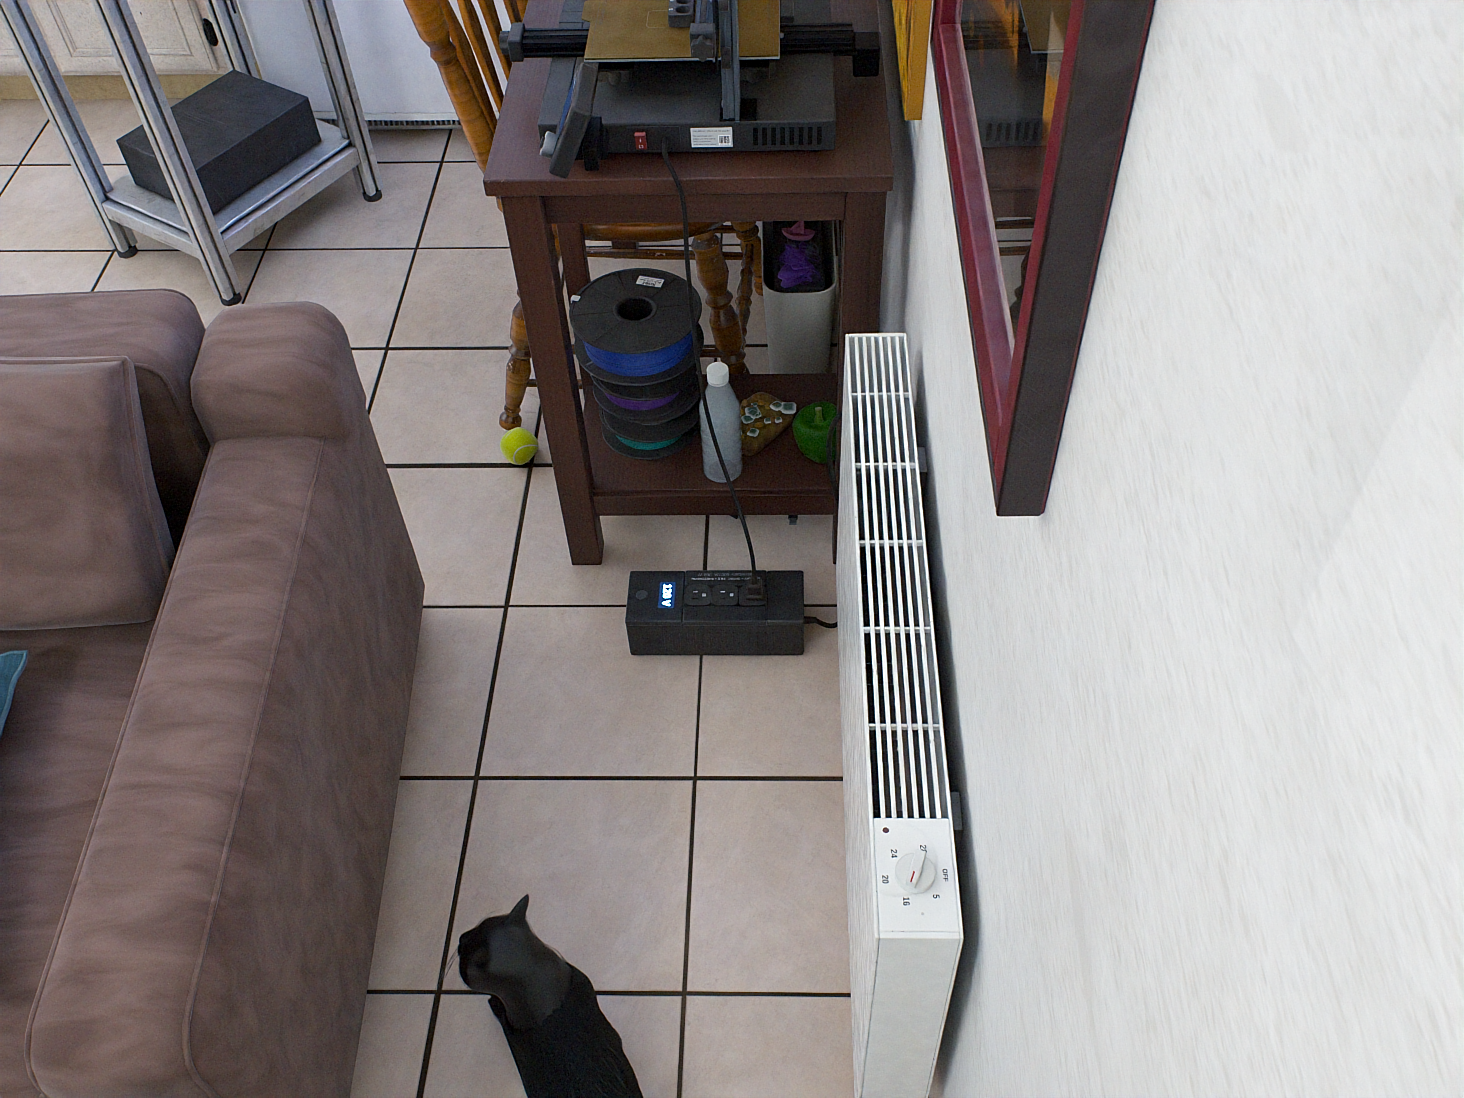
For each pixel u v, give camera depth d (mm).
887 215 2093
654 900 1786
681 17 1624
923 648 1267
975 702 1129
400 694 1836
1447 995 325
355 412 1691
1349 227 379
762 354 2510
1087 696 707
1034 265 704
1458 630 318
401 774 1928
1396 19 351
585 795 1895
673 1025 1675
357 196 2889
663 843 1842
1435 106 330
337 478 1617
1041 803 837
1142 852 600
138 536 1512
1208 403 504
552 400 1899
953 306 1269
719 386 1948
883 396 1500
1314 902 405
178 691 1360
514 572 2175
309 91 2914
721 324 2196
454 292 2661
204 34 2959
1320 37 400
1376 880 363
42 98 2497
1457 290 318
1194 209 521
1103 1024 677
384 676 1762
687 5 1636
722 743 1945
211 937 1207
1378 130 361
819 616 2094
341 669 1580
